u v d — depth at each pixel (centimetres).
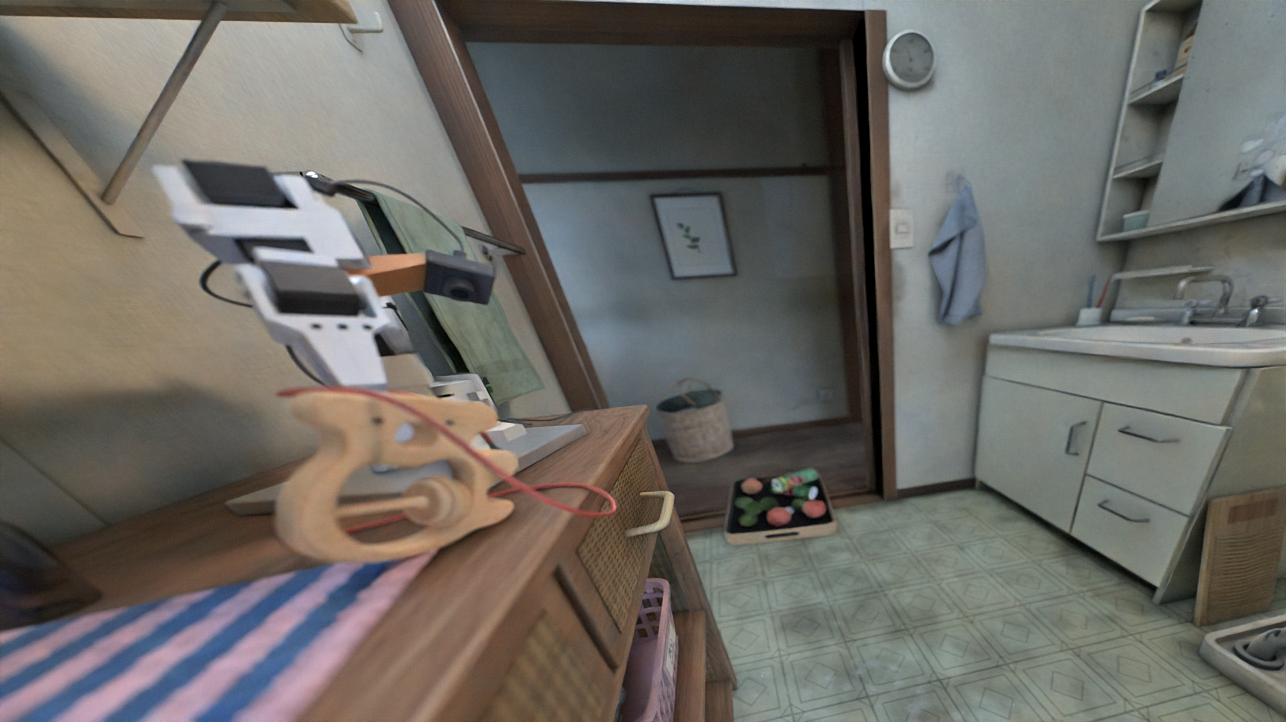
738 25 94.8
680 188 197.3
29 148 30.5
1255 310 98.7
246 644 15.8
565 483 29.7
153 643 16.3
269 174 22.0
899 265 121.0
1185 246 116.3
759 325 234.4
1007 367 129.1
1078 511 114.3
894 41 95.1
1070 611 99.4
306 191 22.8
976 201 117.0
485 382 40.7
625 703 56.0
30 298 29.0
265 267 19.7
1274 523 87.4
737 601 112.2
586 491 29.2
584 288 208.7
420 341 66.3
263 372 42.5
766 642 97.5
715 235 208.6
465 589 18.7
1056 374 110.8
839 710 79.7
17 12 30.0
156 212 37.0
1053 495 122.3
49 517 27.6
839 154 202.7
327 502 17.1
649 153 188.9
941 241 113.3
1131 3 102.6
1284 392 73.5
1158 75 106.2
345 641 15.6
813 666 90.0
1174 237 118.5
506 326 75.6
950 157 110.5
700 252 210.8
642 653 64.2
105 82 35.6
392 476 31.4
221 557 23.6
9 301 28.1
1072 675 83.0
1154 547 94.5
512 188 96.5
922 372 138.9
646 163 190.3
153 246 36.2
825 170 204.7
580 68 171.4
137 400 33.0
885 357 133.2
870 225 116.6
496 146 93.1
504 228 98.6
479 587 18.8
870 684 84.6
